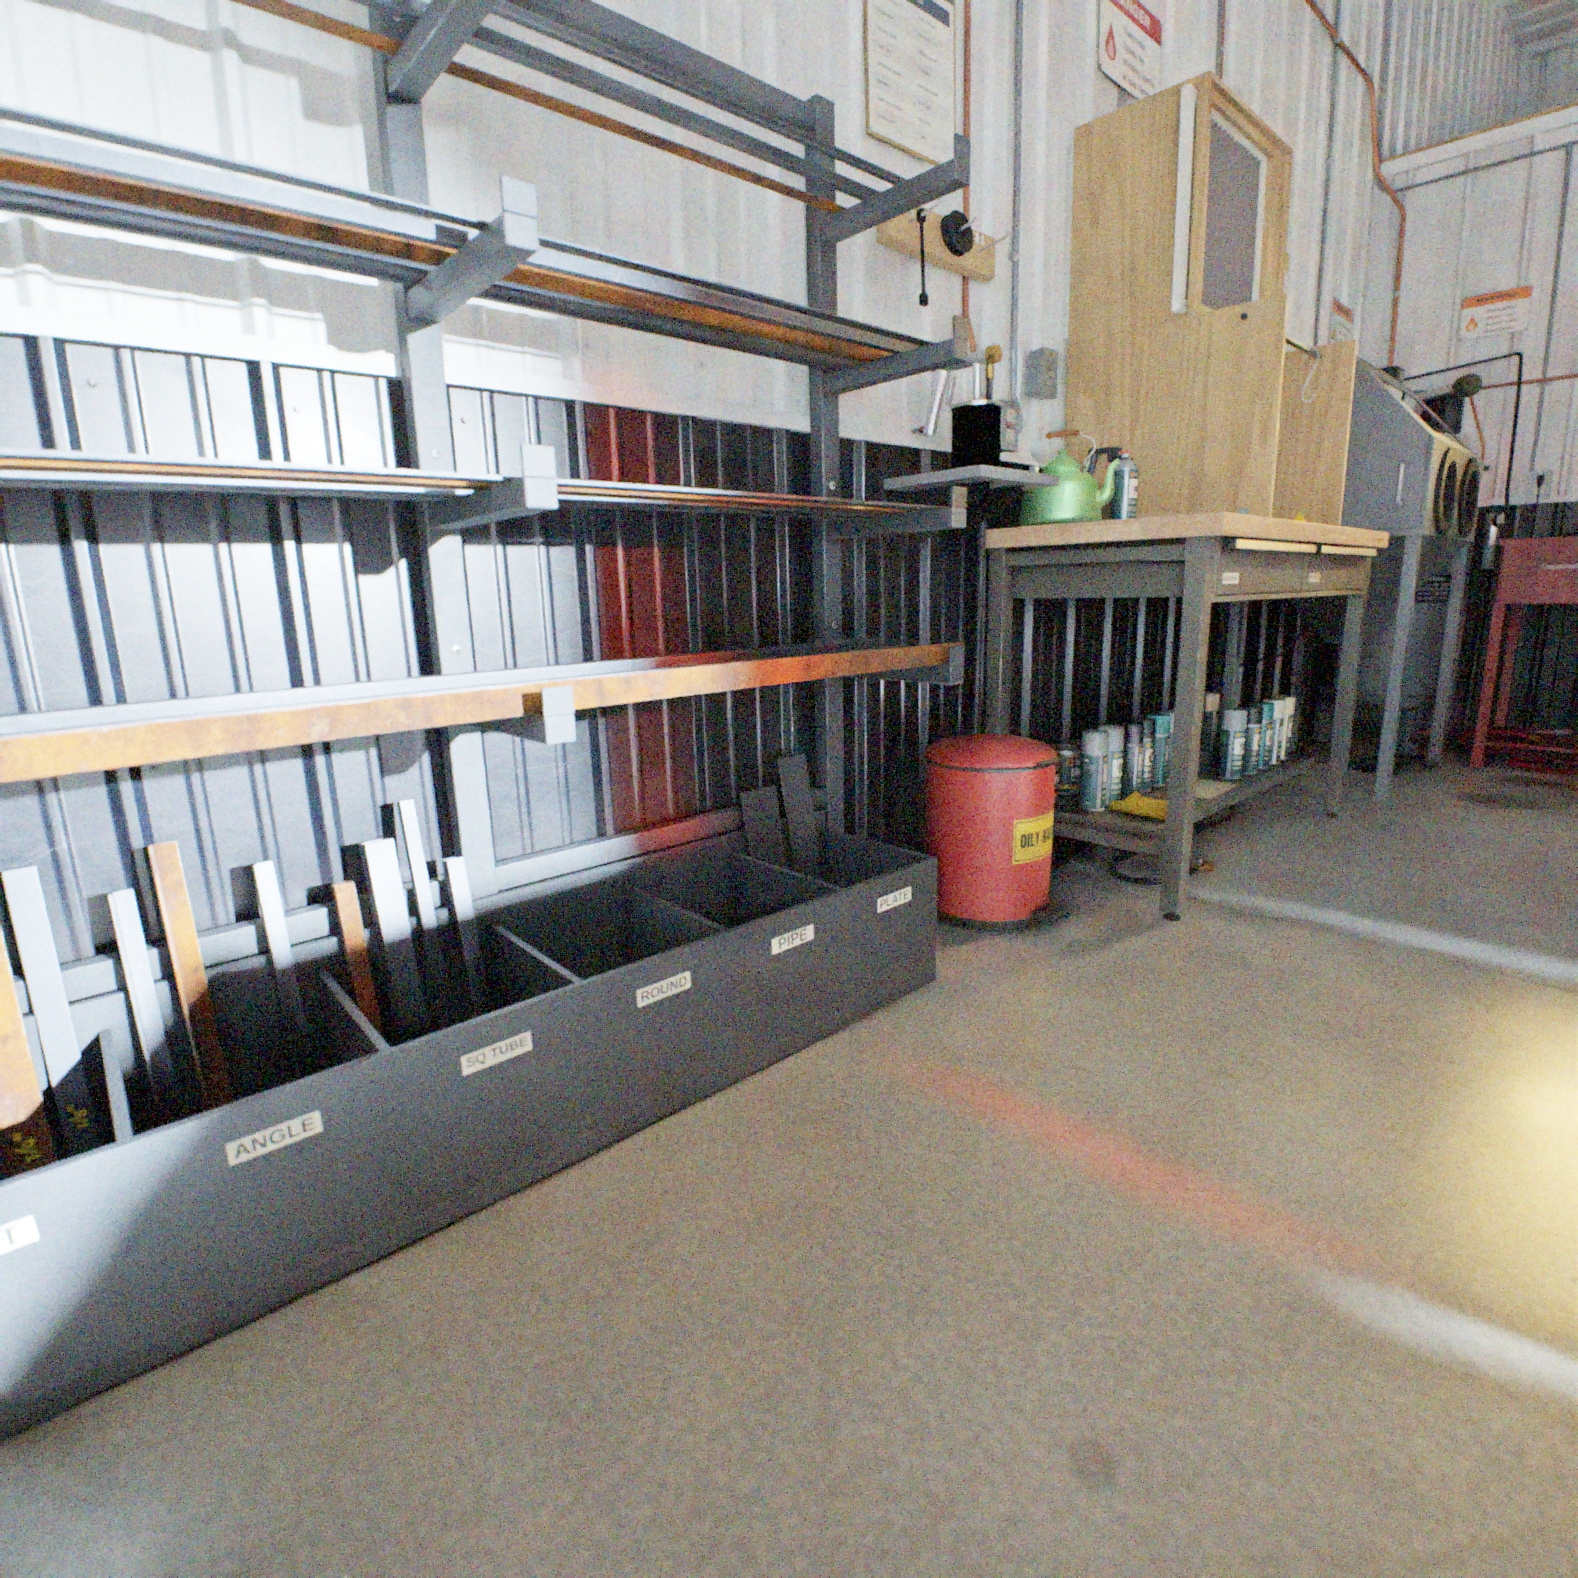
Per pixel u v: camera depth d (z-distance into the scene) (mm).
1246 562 1874
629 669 1380
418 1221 1003
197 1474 728
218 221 884
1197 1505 687
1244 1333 851
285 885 1193
